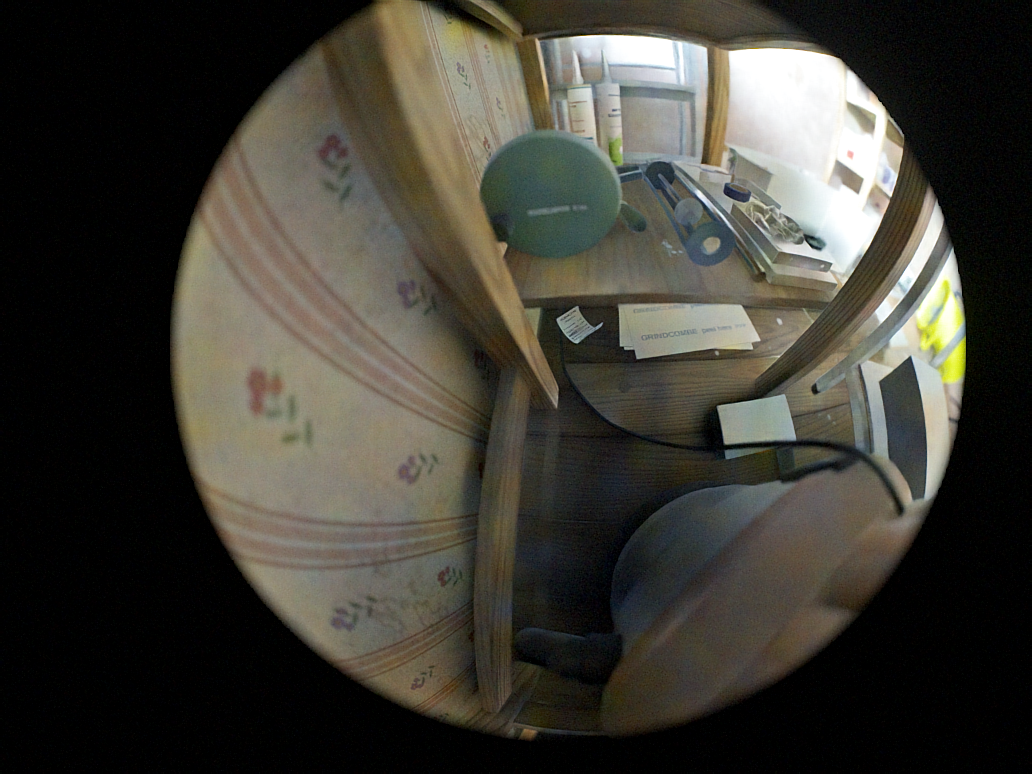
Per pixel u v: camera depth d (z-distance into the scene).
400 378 0.154
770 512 0.075
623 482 0.331
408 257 0.158
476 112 0.210
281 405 0.056
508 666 0.095
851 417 0.267
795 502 0.065
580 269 0.250
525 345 0.248
